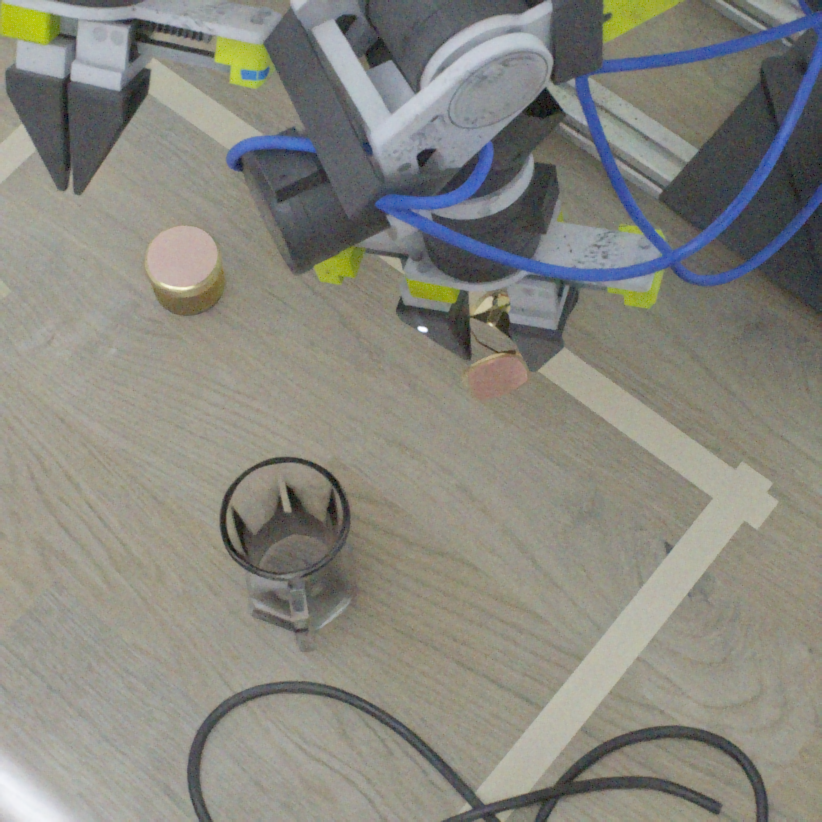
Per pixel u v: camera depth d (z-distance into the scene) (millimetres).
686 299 1032
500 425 1003
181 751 929
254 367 1024
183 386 1020
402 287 829
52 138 753
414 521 980
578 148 1079
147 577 971
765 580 957
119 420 1012
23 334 1038
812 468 984
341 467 995
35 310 1045
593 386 1011
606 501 981
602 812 907
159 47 736
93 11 710
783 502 976
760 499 977
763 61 1049
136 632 958
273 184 699
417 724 931
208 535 980
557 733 926
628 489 983
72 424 1012
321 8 686
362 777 920
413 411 1008
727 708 928
